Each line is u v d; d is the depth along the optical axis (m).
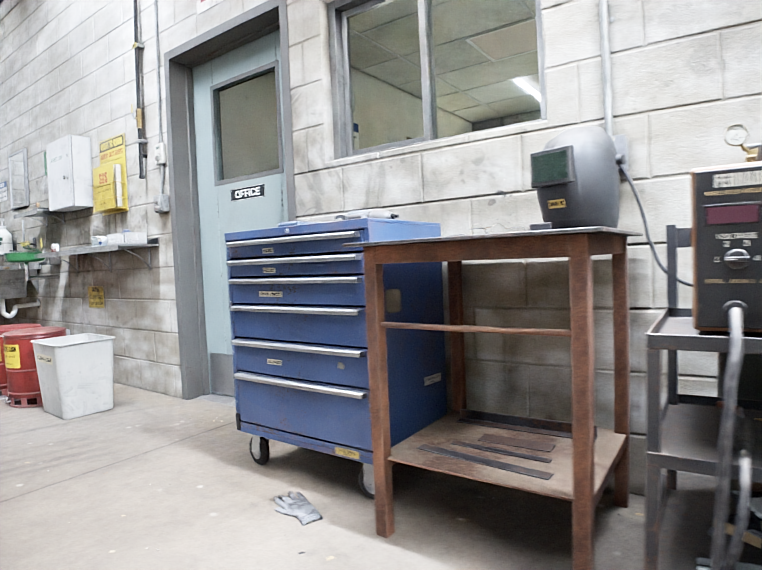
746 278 0.802
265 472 1.894
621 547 1.292
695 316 0.856
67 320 3.894
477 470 1.294
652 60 1.467
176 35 2.826
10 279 3.943
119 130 3.250
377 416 1.392
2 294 3.902
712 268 0.830
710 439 0.988
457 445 1.473
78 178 3.426
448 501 1.607
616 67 1.527
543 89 1.720
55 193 3.539
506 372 1.804
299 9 2.269
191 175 2.991
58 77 3.757
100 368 2.763
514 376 1.788
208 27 2.655
